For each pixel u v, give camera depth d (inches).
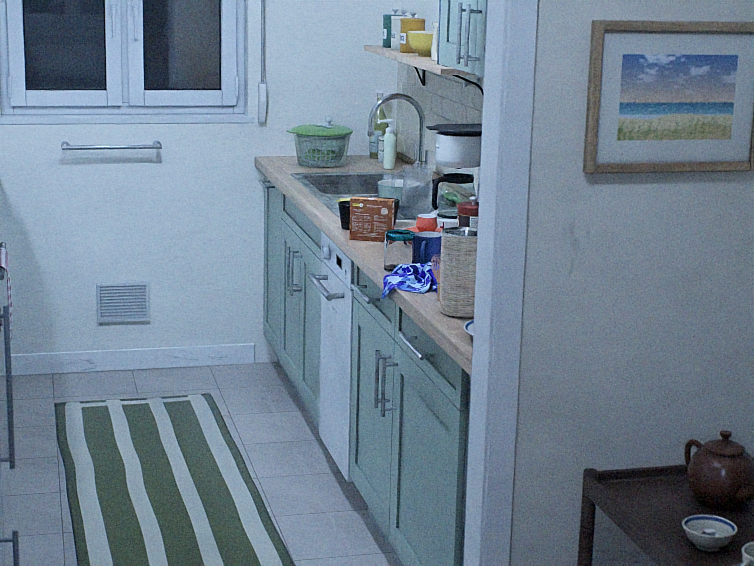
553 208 107.06
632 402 112.85
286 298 212.50
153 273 226.69
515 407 109.78
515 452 111.26
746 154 109.58
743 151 109.45
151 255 225.91
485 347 109.25
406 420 145.16
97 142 219.46
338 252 171.63
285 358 213.42
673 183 109.11
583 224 108.01
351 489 180.78
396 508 149.34
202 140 223.54
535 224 107.00
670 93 106.70
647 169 107.40
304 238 195.06
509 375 108.98
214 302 230.42
